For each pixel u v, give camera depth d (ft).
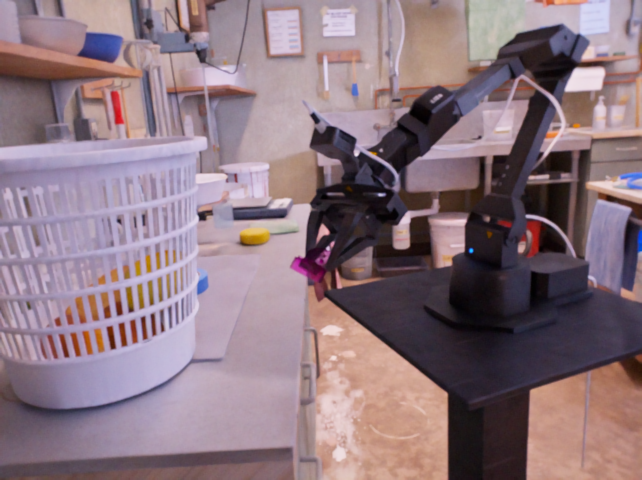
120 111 5.688
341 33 11.627
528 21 11.598
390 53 11.419
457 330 2.554
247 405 1.773
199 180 6.661
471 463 2.942
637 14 11.575
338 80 11.896
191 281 2.010
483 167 12.411
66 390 1.764
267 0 11.467
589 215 10.825
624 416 6.124
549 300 2.780
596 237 6.555
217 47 11.709
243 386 1.897
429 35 11.661
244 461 1.557
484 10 9.935
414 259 12.139
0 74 3.968
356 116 11.956
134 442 1.613
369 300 3.014
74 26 3.708
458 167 10.650
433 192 11.341
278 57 11.766
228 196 7.371
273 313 2.558
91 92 5.391
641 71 11.877
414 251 12.924
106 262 1.650
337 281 4.212
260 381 1.924
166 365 1.923
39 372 1.750
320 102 12.017
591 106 12.066
